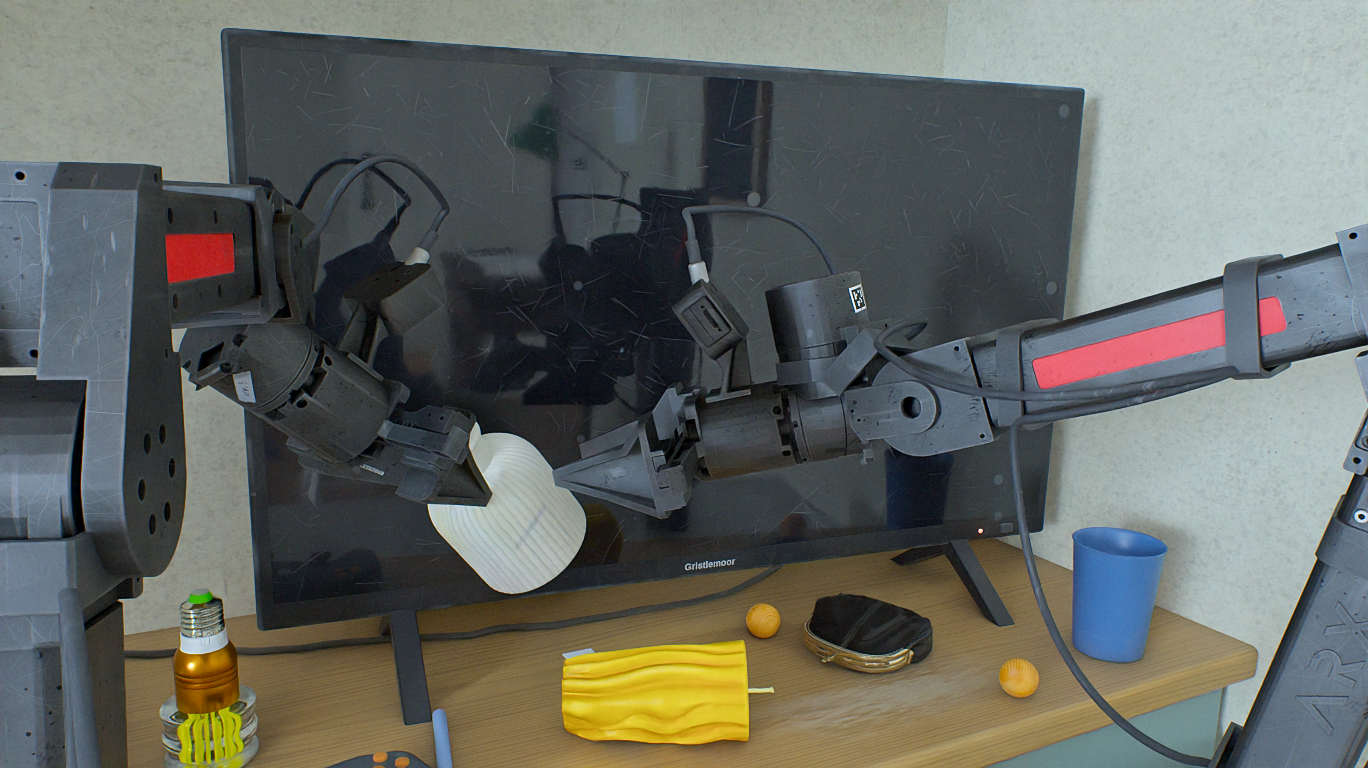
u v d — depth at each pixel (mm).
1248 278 496
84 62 796
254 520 760
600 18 988
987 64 1138
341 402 598
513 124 773
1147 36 964
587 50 987
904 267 924
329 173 732
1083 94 961
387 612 810
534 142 781
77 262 281
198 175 848
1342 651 496
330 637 887
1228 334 501
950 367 591
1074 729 806
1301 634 506
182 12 821
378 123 738
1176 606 983
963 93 912
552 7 964
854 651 845
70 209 283
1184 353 520
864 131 883
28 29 776
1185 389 503
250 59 700
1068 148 966
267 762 698
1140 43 971
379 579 801
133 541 281
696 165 833
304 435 600
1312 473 861
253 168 713
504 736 738
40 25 779
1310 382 857
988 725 769
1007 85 929
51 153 797
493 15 939
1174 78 944
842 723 767
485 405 806
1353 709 497
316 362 590
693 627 925
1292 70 850
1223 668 890
